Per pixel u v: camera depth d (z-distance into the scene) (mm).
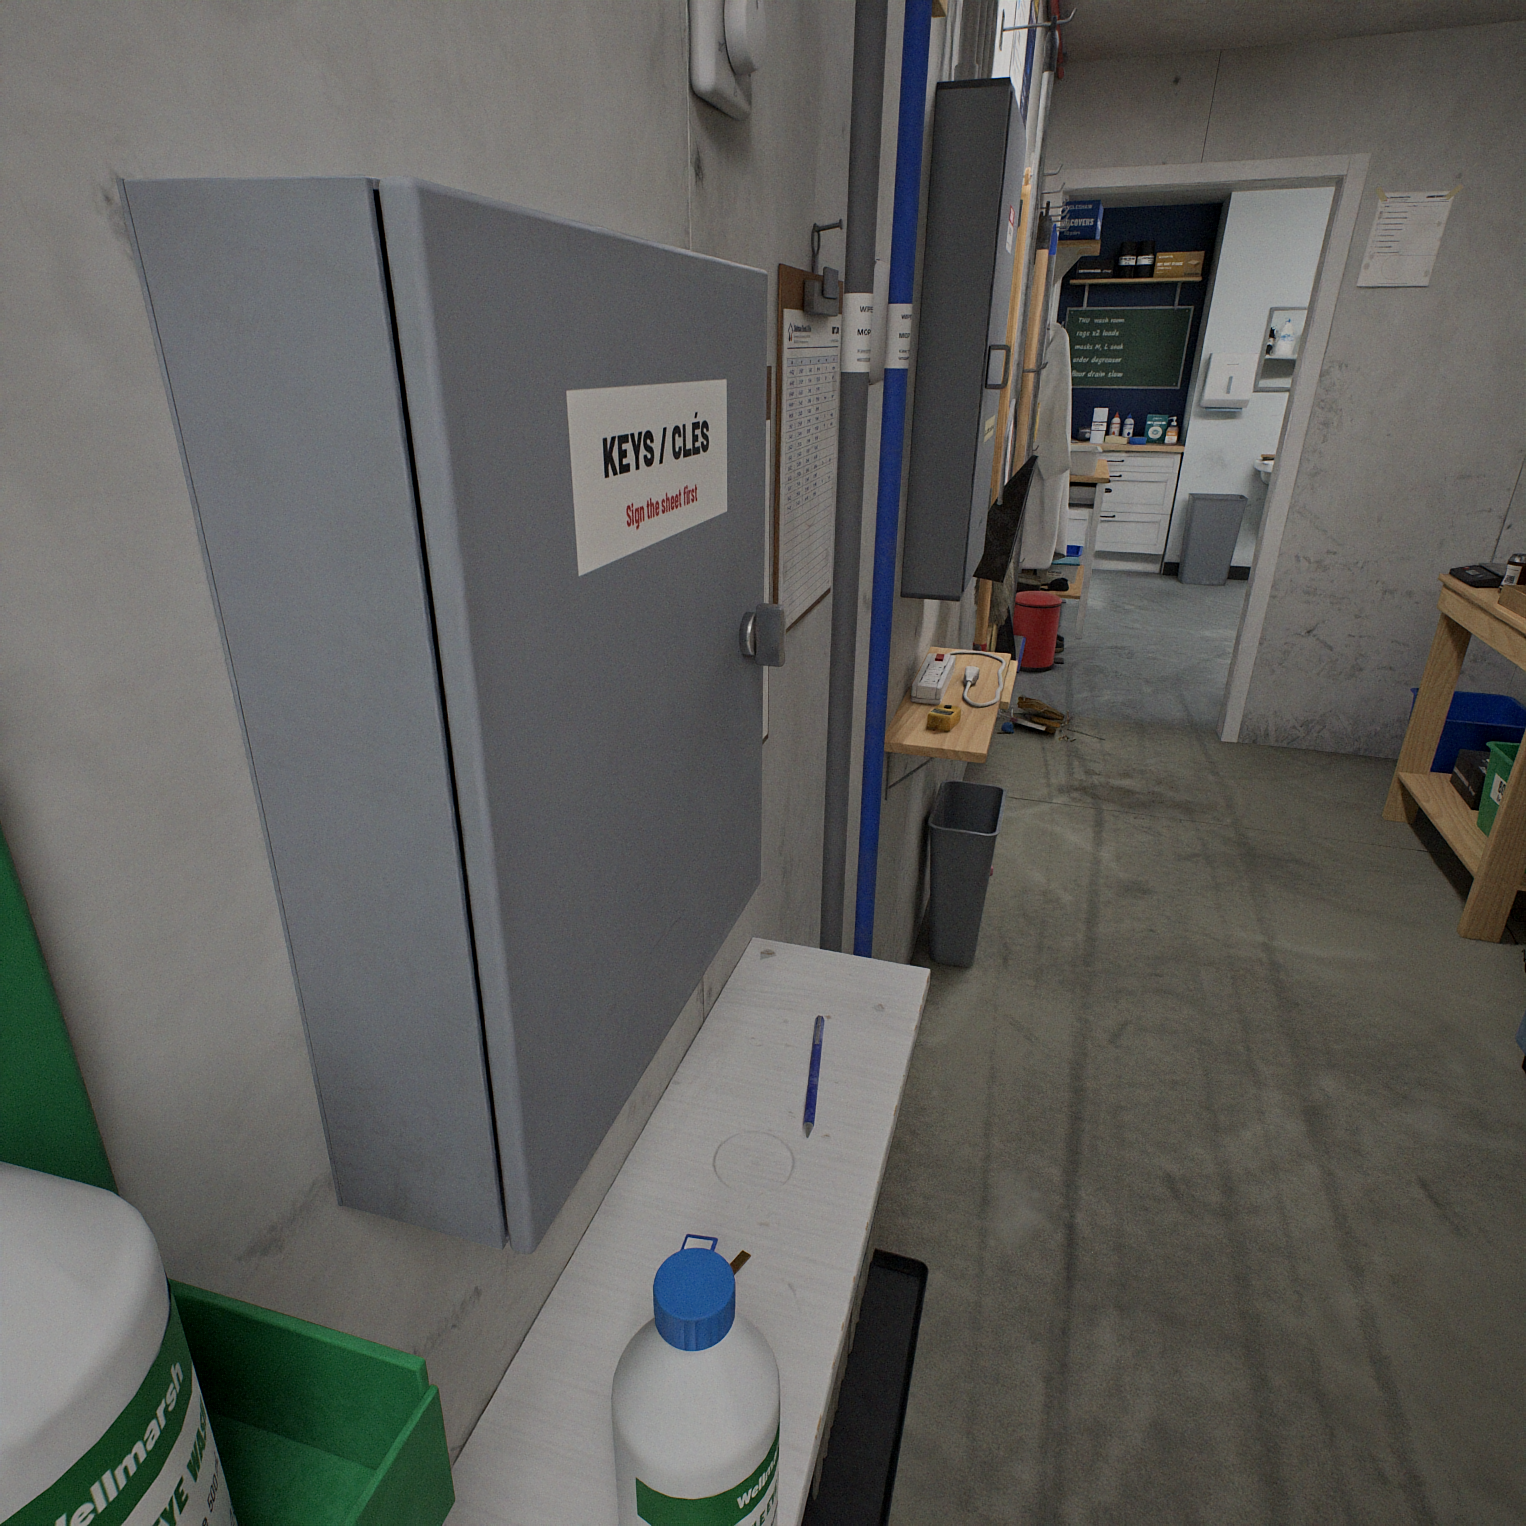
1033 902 2931
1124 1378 1588
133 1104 300
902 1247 1804
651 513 394
